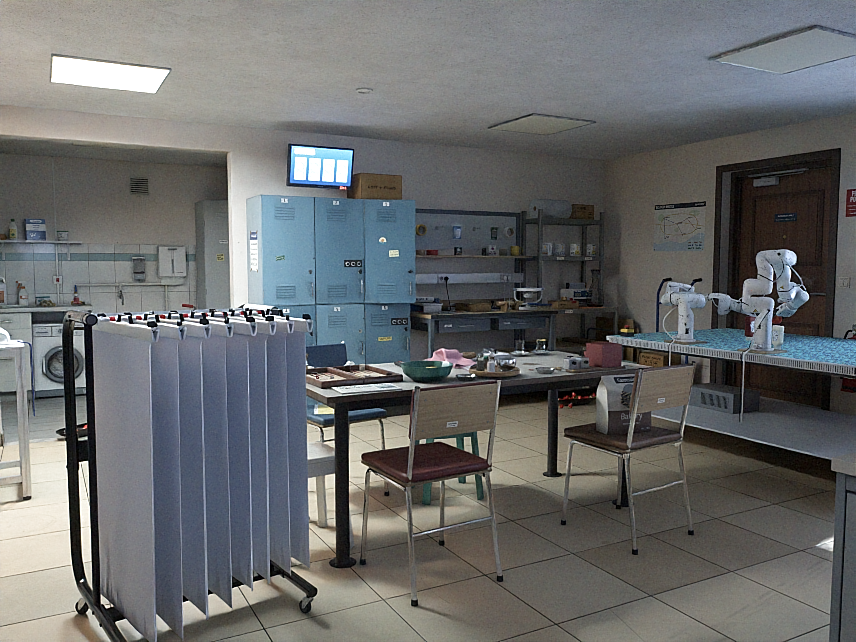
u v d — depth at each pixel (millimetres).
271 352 2430
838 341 4832
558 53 3722
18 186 7051
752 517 3586
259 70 4038
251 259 5621
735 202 6227
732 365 6357
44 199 7165
